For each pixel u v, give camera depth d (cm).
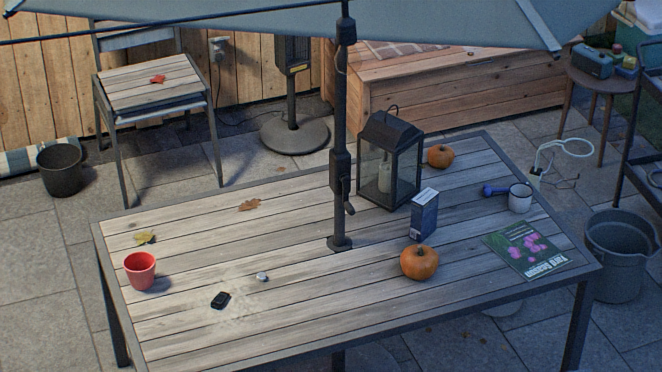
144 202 508.3
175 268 360.0
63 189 506.4
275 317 341.7
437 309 344.7
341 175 347.9
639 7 593.8
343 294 350.4
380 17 212.3
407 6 213.4
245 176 525.0
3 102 515.3
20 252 478.6
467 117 551.7
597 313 448.5
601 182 522.3
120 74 498.9
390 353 430.6
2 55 500.4
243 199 390.1
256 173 527.0
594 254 441.2
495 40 206.1
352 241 371.6
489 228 377.5
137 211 384.3
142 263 354.4
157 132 555.3
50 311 448.2
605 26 632.0
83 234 489.2
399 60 526.0
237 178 523.7
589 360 426.6
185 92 485.9
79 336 436.6
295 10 215.0
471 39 206.9
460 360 427.4
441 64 523.3
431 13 211.7
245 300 347.8
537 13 209.0
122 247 368.5
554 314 448.2
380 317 341.8
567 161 536.2
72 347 431.5
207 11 215.9
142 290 351.1
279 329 337.3
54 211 502.6
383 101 525.3
